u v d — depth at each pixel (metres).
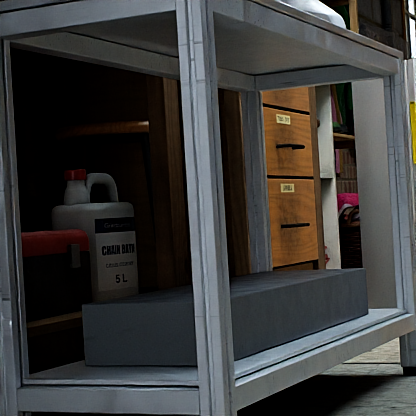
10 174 1.716
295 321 2.006
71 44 1.897
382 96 3.829
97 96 3.087
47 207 3.093
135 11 1.592
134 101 3.040
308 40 1.947
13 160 1.720
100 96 3.083
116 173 3.067
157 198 2.464
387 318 2.351
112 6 1.608
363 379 2.478
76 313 2.177
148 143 2.695
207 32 1.569
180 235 2.485
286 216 3.114
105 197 3.082
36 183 3.049
